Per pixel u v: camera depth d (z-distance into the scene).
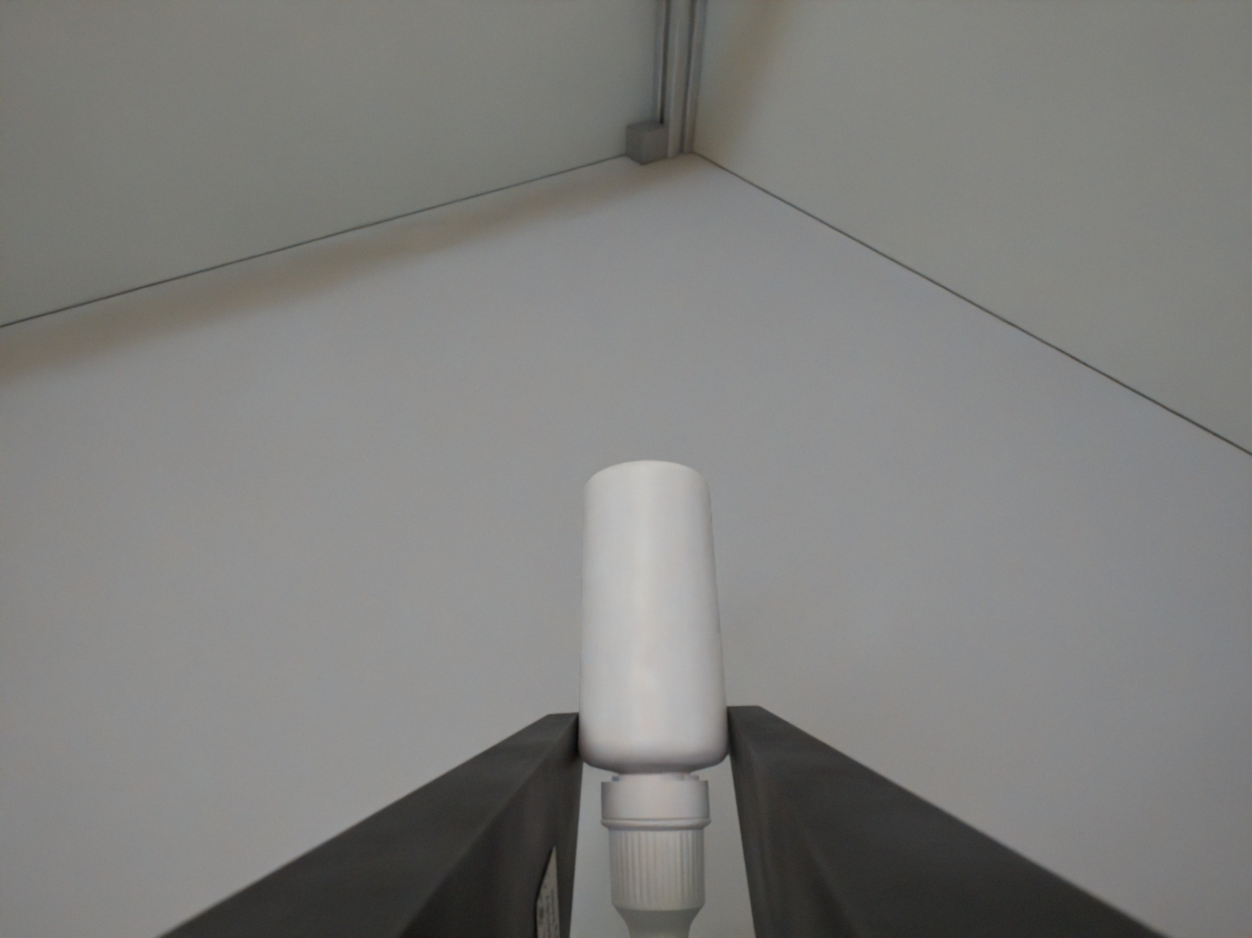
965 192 0.547
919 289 0.598
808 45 0.610
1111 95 0.438
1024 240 0.524
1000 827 0.294
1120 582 0.384
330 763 0.309
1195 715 0.331
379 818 0.068
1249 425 0.453
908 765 0.312
